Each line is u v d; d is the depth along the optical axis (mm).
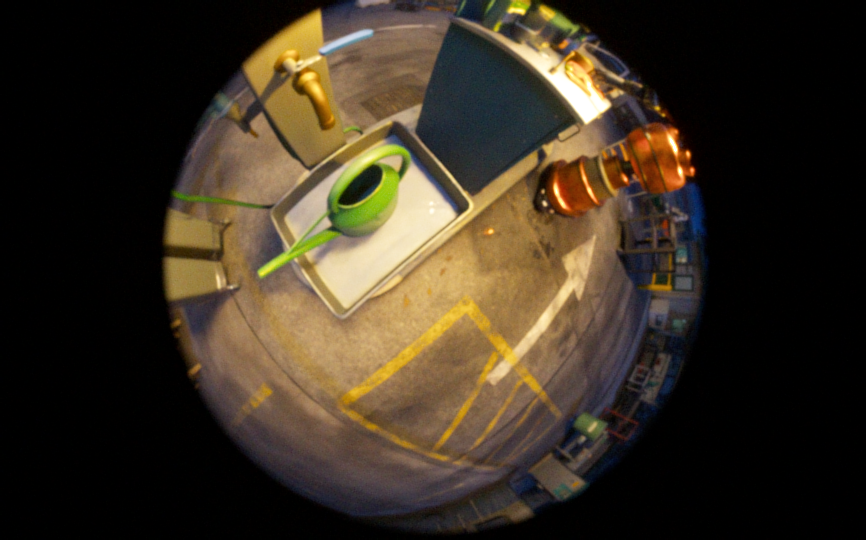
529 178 1307
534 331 1283
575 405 1576
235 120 119
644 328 2654
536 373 1308
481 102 443
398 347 1037
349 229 444
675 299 1750
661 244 3151
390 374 1017
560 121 303
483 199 1025
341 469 803
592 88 346
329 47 83
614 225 1742
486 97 413
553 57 274
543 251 1311
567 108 252
